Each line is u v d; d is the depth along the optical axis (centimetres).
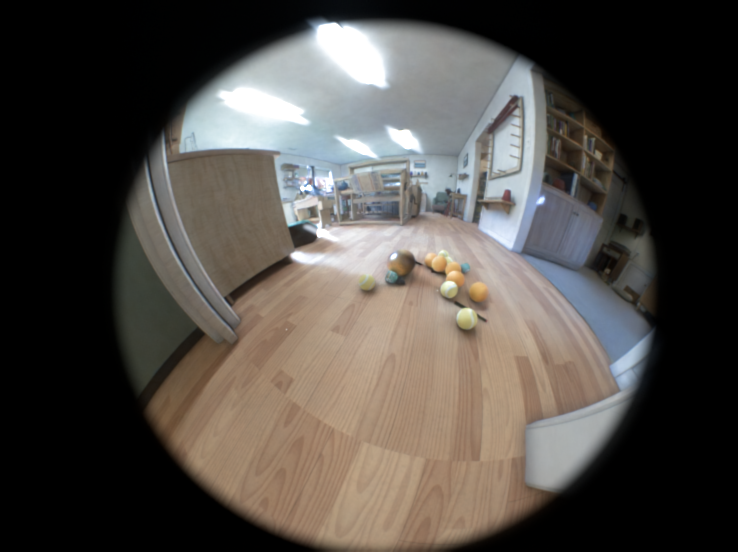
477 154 165.7
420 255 83.2
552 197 55.3
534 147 36.7
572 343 20.5
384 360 30.2
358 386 24.8
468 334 34.4
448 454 11.8
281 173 237.7
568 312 32.1
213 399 12.5
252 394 18.4
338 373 27.1
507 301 44.3
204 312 19.2
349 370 27.9
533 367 21.0
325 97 72.0
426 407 20.4
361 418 19.0
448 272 56.1
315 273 67.9
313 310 44.8
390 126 179.7
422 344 33.4
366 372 27.6
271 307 45.6
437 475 8.8
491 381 22.1
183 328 18.2
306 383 24.1
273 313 42.8
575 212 45.1
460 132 164.1
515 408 15.0
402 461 11.9
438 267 59.4
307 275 66.6
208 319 20.3
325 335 36.2
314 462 10.4
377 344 34.0
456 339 33.6
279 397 20.0
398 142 263.9
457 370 26.2
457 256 82.9
